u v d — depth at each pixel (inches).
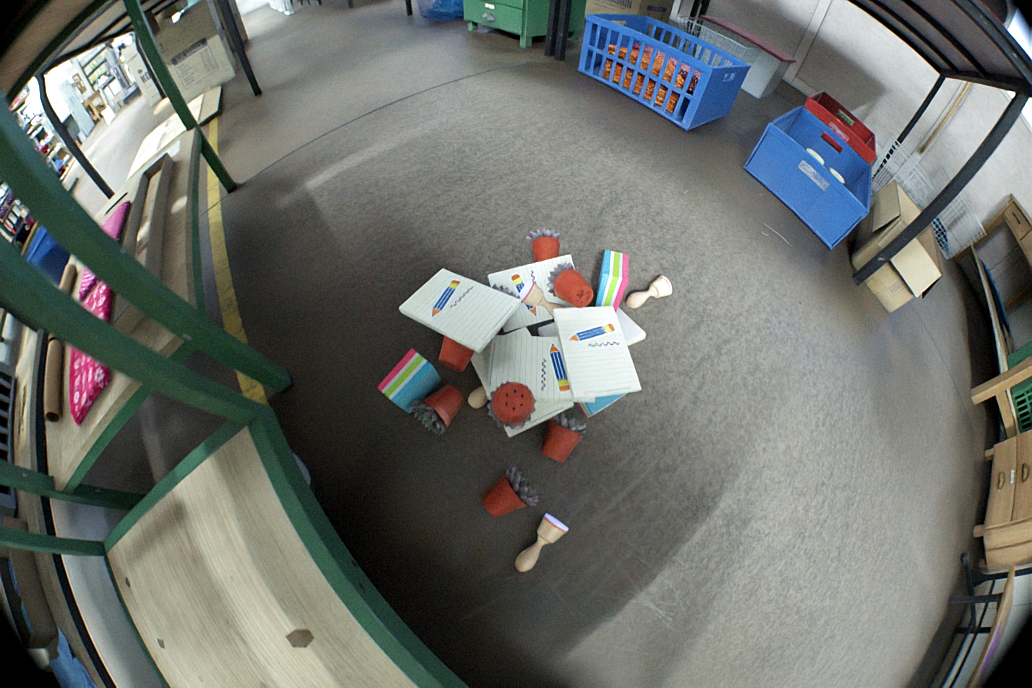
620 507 17.66
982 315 30.27
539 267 22.52
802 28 47.27
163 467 15.54
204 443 11.67
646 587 15.26
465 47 46.98
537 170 30.11
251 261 24.52
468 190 28.47
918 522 13.74
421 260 24.85
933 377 21.70
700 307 24.10
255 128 35.92
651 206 28.79
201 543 9.31
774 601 13.71
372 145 31.82
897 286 23.10
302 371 20.46
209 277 23.65
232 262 24.45
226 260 24.56
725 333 23.17
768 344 22.90
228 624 7.55
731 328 23.40
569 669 12.72
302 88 41.40
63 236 3.57
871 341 23.63
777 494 17.53
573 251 25.79
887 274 23.93
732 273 25.88
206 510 10.19
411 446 18.86
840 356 22.66
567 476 18.49
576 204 28.21
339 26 63.38
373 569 15.23
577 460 18.93
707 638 13.10
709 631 13.35
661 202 29.17
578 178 29.88
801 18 45.07
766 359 22.30
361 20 64.47
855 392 21.00
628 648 13.30
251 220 26.84
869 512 15.70
